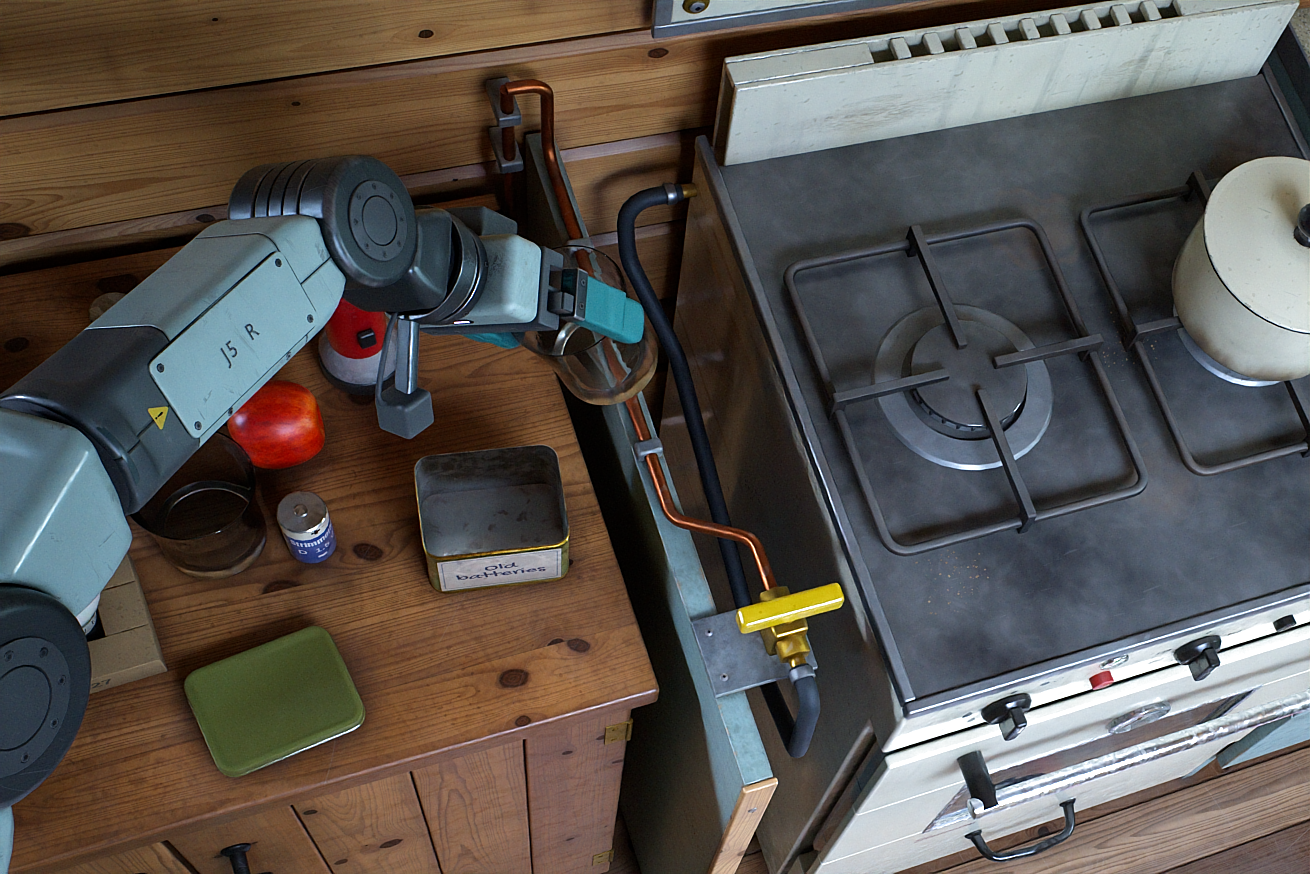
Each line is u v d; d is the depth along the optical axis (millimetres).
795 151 1382
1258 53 1506
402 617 1224
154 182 1236
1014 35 1387
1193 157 1489
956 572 1284
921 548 1266
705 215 1407
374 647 1211
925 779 1443
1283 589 1350
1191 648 1362
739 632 1221
